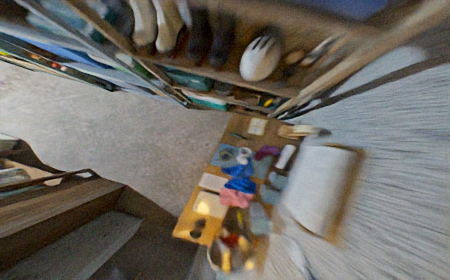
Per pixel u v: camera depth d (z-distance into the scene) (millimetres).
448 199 202
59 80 1593
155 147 1471
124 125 1509
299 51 544
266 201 583
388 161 293
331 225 328
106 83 1472
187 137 1488
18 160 1448
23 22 553
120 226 1187
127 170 1433
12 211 796
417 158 253
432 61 302
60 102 1550
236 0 250
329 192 324
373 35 239
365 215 286
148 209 1373
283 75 603
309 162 412
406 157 267
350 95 507
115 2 548
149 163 1444
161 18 473
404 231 227
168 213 1367
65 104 1546
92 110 1535
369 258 250
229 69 608
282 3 249
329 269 303
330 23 242
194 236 604
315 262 339
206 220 647
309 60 565
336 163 337
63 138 1485
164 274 1284
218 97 964
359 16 245
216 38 482
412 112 293
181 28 547
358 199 314
